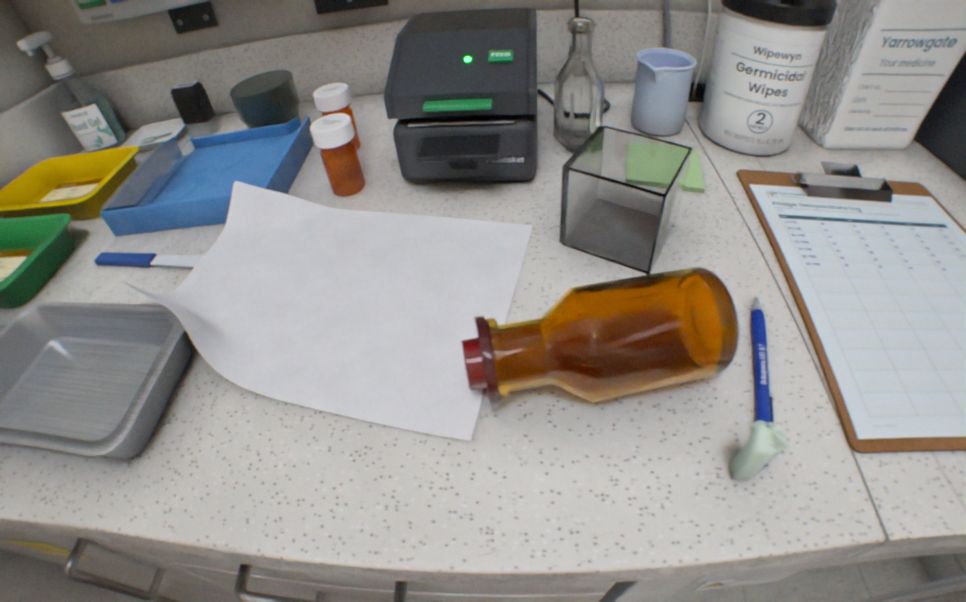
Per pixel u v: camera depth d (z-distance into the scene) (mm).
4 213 491
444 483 268
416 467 276
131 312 332
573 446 279
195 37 593
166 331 341
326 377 322
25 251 460
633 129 534
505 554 238
